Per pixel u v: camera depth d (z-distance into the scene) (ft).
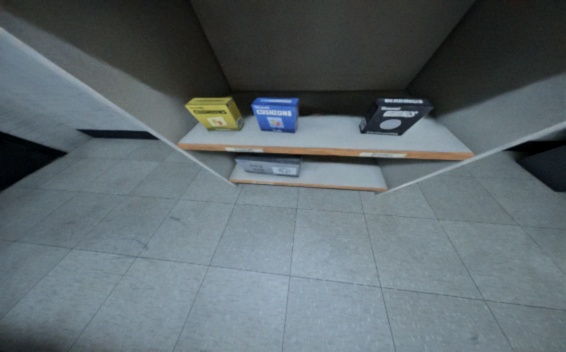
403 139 0.972
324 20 1.079
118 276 1.440
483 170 2.145
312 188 2.055
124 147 2.920
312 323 1.168
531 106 0.655
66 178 2.395
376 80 1.469
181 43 1.011
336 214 1.780
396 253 1.474
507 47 0.756
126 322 1.217
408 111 0.802
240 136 1.076
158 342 1.134
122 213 1.913
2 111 2.215
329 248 1.530
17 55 1.560
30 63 1.637
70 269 1.499
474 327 1.118
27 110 2.412
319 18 1.071
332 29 1.123
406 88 1.513
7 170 2.285
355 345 1.083
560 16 0.601
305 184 1.753
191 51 1.101
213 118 0.999
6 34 0.441
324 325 1.158
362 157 2.026
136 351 1.108
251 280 1.374
